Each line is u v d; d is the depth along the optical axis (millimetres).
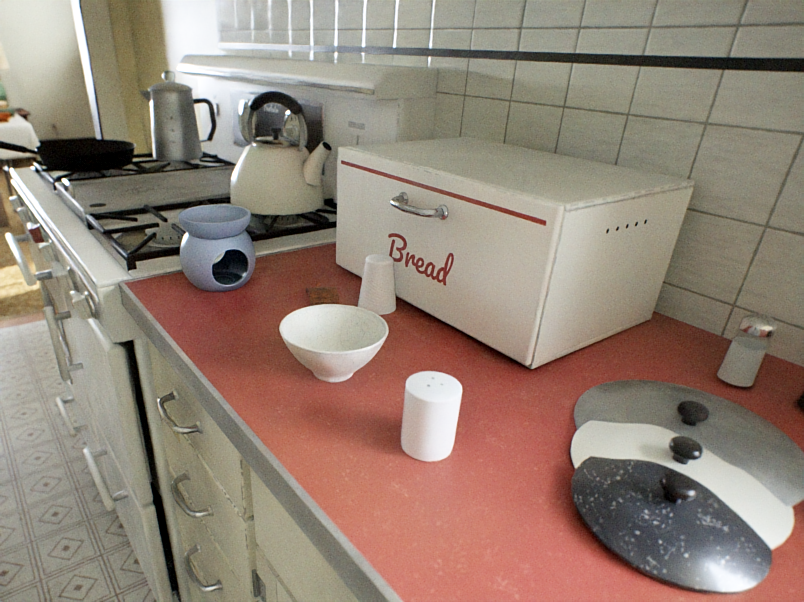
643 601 381
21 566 1463
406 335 727
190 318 752
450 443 503
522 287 614
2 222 4072
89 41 2360
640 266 700
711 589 385
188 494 950
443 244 699
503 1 894
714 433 525
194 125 1578
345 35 1240
